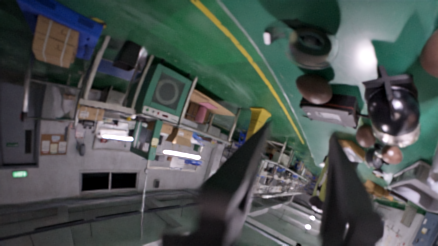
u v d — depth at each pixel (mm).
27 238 1380
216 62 1216
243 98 2159
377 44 83
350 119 267
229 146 7388
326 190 106
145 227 3849
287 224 8400
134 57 881
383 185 848
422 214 3277
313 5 70
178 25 617
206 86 1966
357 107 248
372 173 695
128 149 3742
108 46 722
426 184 263
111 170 3553
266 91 1682
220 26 640
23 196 1443
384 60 100
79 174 2747
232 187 77
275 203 11014
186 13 491
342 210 79
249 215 6738
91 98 2074
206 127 5369
